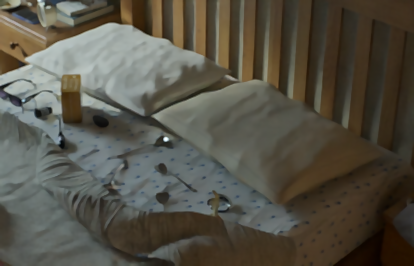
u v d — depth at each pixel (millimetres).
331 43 2909
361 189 2632
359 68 2860
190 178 2680
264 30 3203
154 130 2922
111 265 2292
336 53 2908
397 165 2753
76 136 2883
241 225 2386
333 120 3041
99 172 2701
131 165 2738
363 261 2727
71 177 2569
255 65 3228
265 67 3269
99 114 3009
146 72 3017
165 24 3600
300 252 2478
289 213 2528
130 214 2348
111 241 2334
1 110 2860
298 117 2744
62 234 2402
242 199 2588
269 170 2532
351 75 2980
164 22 3600
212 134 2690
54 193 2460
